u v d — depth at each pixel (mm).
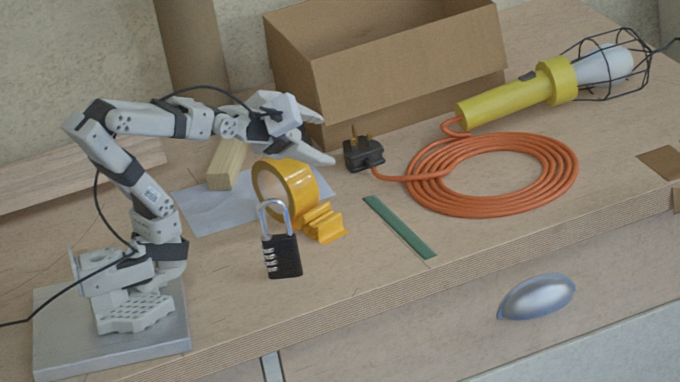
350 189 1982
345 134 2072
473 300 1877
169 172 2092
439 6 2252
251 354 1758
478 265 1824
